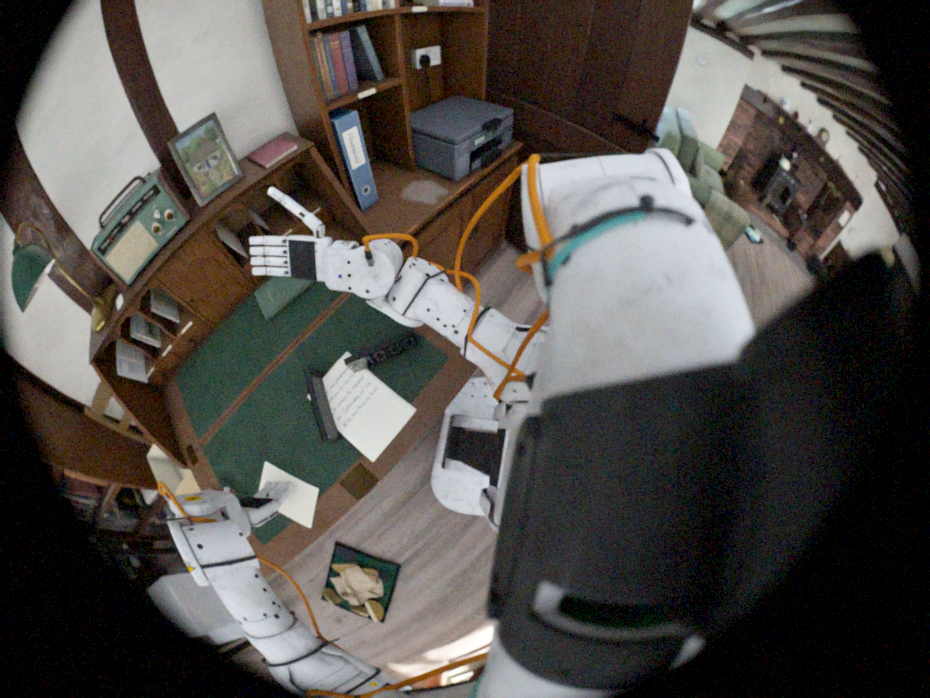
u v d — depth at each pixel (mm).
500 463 370
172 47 235
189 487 346
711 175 1784
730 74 1476
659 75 534
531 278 1602
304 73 475
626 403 55
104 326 225
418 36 846
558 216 140
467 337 366
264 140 652
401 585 536
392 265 380
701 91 1938
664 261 74
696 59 1707
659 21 411
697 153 1385
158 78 252
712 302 58
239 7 317
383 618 367
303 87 521
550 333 115
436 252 1021
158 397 369
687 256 71
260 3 357
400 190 920
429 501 850
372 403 488
